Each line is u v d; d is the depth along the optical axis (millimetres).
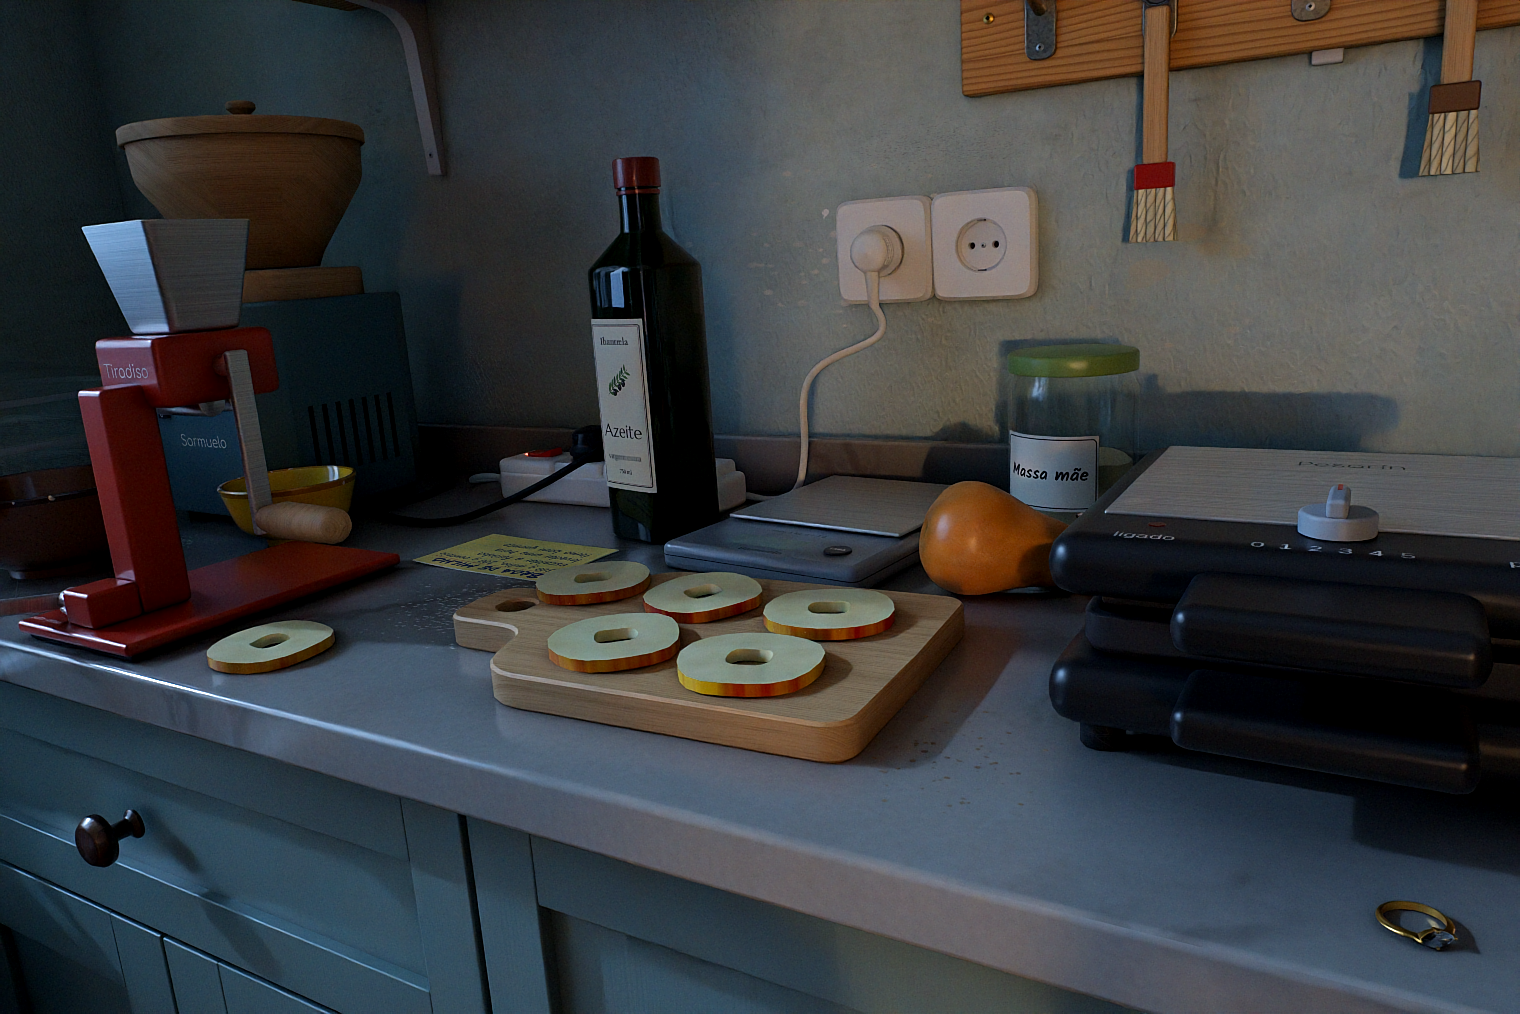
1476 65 647
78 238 1322
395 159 1110
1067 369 679
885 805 401
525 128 1017
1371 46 671
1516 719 354
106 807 722
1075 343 804
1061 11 740
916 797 406
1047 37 746
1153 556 395
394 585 725
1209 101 723
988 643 555
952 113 812
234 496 815
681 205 950
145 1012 745
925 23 806
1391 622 324
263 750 538
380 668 573
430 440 1127
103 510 649
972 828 382
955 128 813
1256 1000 307
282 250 927
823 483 848
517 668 512
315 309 913
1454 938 304
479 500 976
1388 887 334
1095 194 773
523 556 775
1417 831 363
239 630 651
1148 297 771
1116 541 405
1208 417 769
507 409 1111
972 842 373
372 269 1164
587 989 515
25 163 1266
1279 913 324
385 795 548
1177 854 358
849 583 637
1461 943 306
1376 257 695
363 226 1156
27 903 805
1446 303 682
